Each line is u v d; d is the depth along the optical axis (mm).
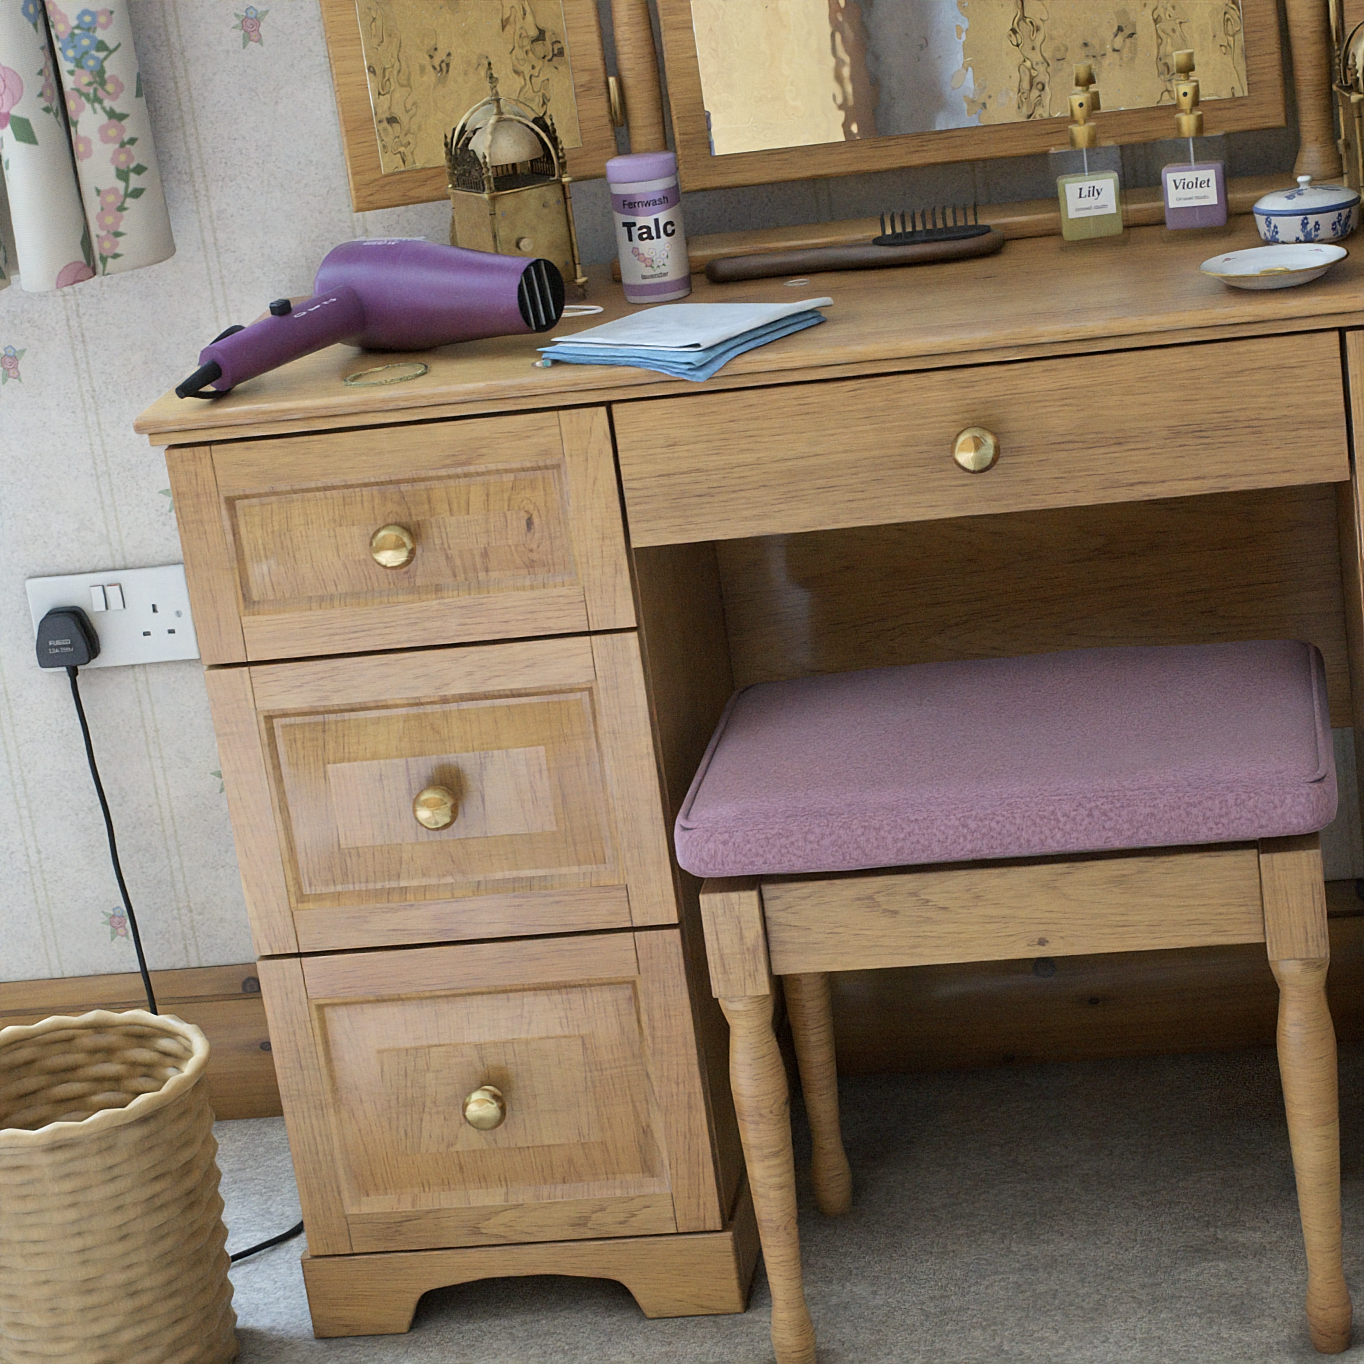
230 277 2914
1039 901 2396
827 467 2430
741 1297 2642
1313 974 2376
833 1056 2757
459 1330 2682
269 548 2503
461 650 2506
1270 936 2368
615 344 2444
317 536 2494
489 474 2469
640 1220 2632
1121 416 2393
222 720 2546
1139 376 2382
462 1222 2651
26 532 3008
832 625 2889
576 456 2450
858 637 2890
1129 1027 3006
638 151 2742
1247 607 2841
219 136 2877
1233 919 2380
